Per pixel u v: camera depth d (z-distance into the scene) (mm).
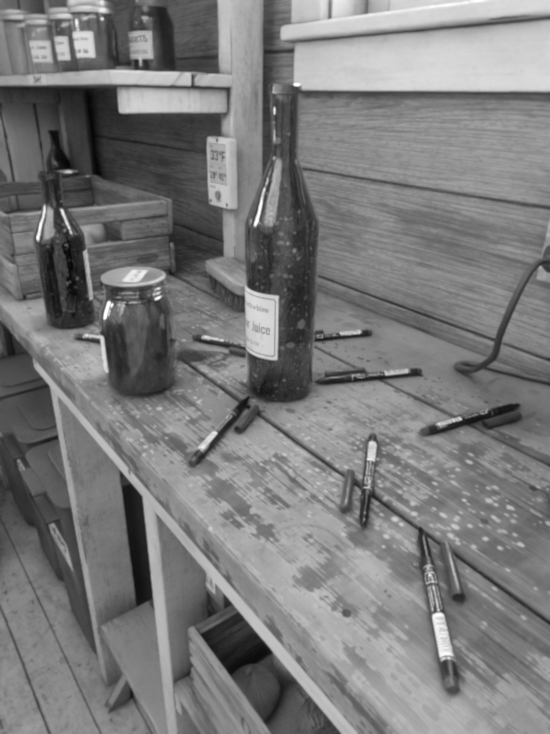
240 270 907
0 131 1542
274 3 927
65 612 1425
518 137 660
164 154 1351
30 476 1162
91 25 902
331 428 568
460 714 306
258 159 999
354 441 547
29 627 1383
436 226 783
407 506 462
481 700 314
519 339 725
